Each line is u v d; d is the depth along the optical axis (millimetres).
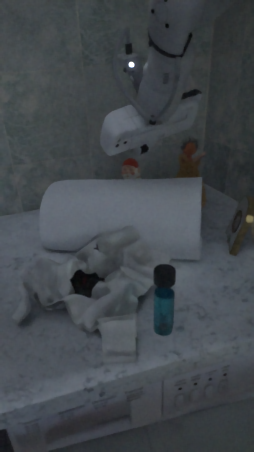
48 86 725
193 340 417
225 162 814
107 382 375
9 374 393
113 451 379
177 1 365
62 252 646
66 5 664
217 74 778
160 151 872
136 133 584
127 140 587
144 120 558
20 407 355
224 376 493
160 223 551
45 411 369
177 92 500
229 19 702
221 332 425
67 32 687
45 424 429
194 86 814
